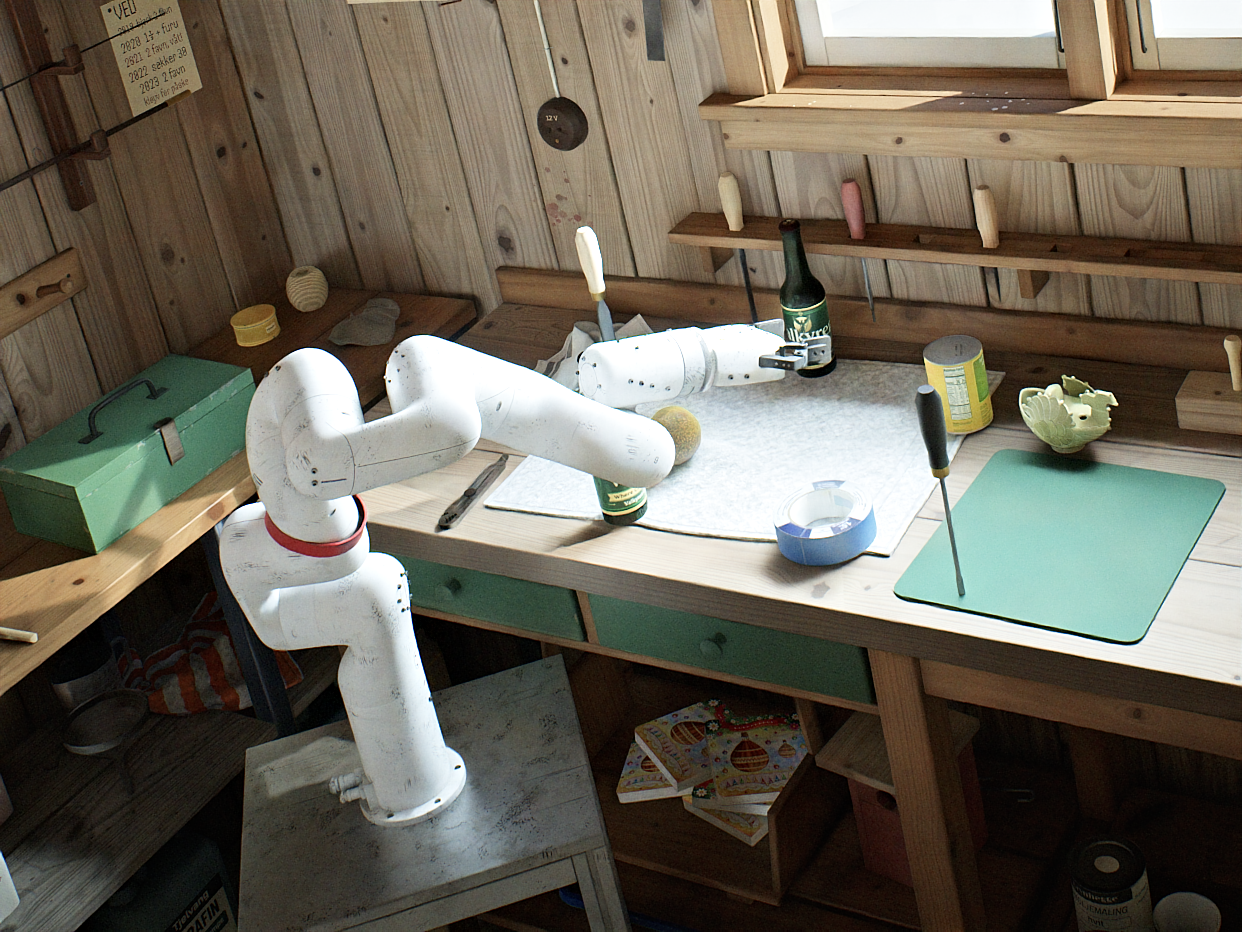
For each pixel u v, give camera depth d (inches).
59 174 111.55
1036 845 102.27
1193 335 93.40
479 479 96.87
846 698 84.45
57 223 111.41
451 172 117.20
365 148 120.44
